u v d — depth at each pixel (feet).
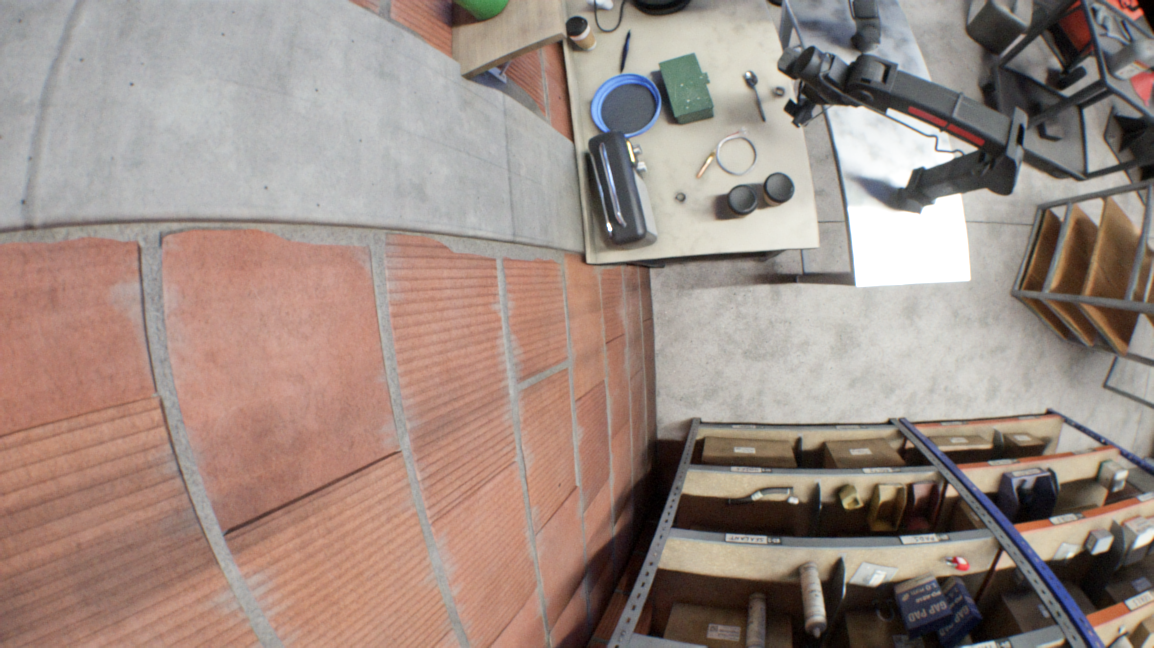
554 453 2.561
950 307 3.451
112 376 0.486
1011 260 2.753
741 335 5.120
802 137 2.083
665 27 2.340
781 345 4.851
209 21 0.515
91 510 0.379
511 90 2.086
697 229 2.592
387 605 1.186
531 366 2.307
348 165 1.065
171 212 0.577
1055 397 2.409
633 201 2.303
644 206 2.376
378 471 1.249
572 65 2.701
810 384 4.706
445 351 1.619
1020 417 2.696
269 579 0.793
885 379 4.114
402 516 1.330
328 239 1.080
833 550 2.191
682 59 2.186
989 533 1.477
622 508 4.135
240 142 0.715
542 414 2.414
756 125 2.223
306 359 1.023
